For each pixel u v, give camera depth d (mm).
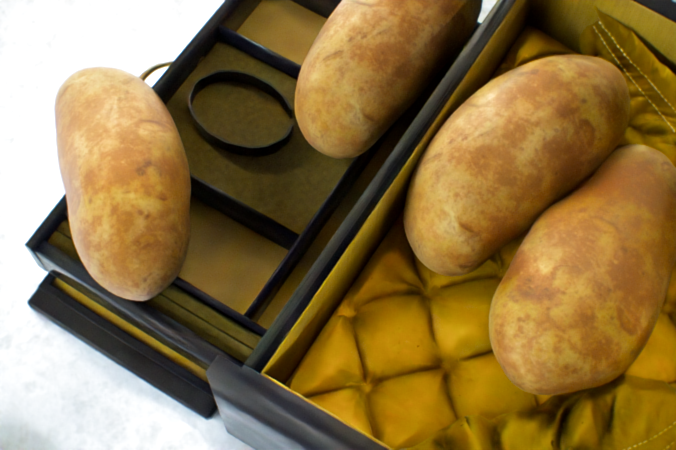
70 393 440
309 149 458
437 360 400
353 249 374
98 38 514
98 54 510
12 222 472
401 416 385
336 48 411
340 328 400
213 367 346
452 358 399
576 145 378
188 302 421
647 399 371
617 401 374
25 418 435
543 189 379
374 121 417
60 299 447
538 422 371
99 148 383
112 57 509
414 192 384
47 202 477
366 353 397
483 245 379
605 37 434
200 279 444
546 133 371
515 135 371
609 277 356
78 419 435
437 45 421
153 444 432
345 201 460
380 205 376
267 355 348
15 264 464
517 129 371
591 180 388
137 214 375
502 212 376
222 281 444
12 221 472
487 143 372
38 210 475
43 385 441
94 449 430
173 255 386
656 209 371
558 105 372
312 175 452
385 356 396
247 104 466
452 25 422
